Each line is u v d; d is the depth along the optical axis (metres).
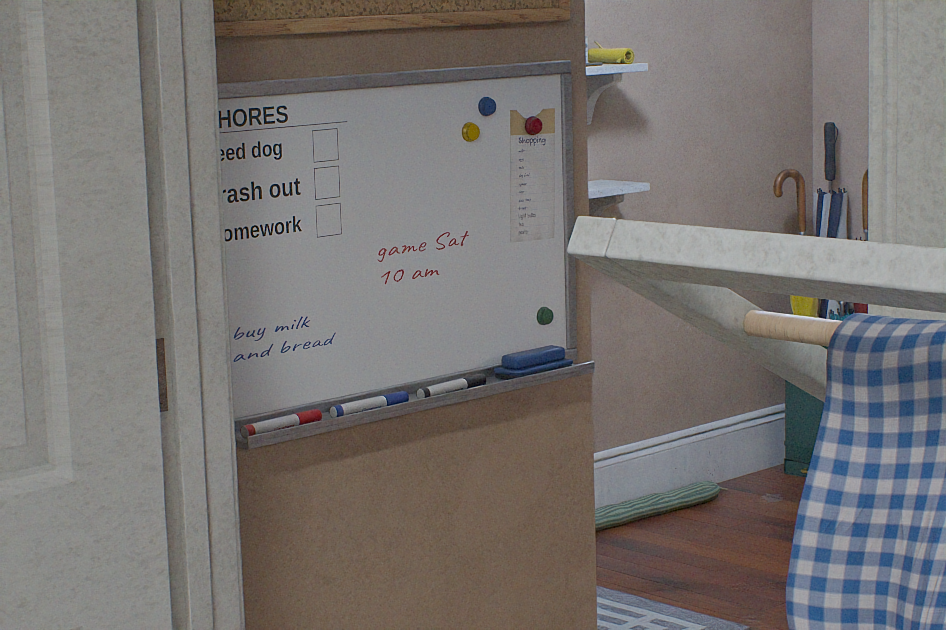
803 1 5.953
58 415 2.220
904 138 1.491
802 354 1.053
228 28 2.581
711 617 4.618
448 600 2.987
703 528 5.399
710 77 5.694
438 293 2.893
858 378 0.948
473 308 2.944
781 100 5.929
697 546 5.229
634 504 5.492
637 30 5.462
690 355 5.759
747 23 5.783
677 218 5.658
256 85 2.621
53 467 2.226
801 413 5.891
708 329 1.021
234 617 2.463
